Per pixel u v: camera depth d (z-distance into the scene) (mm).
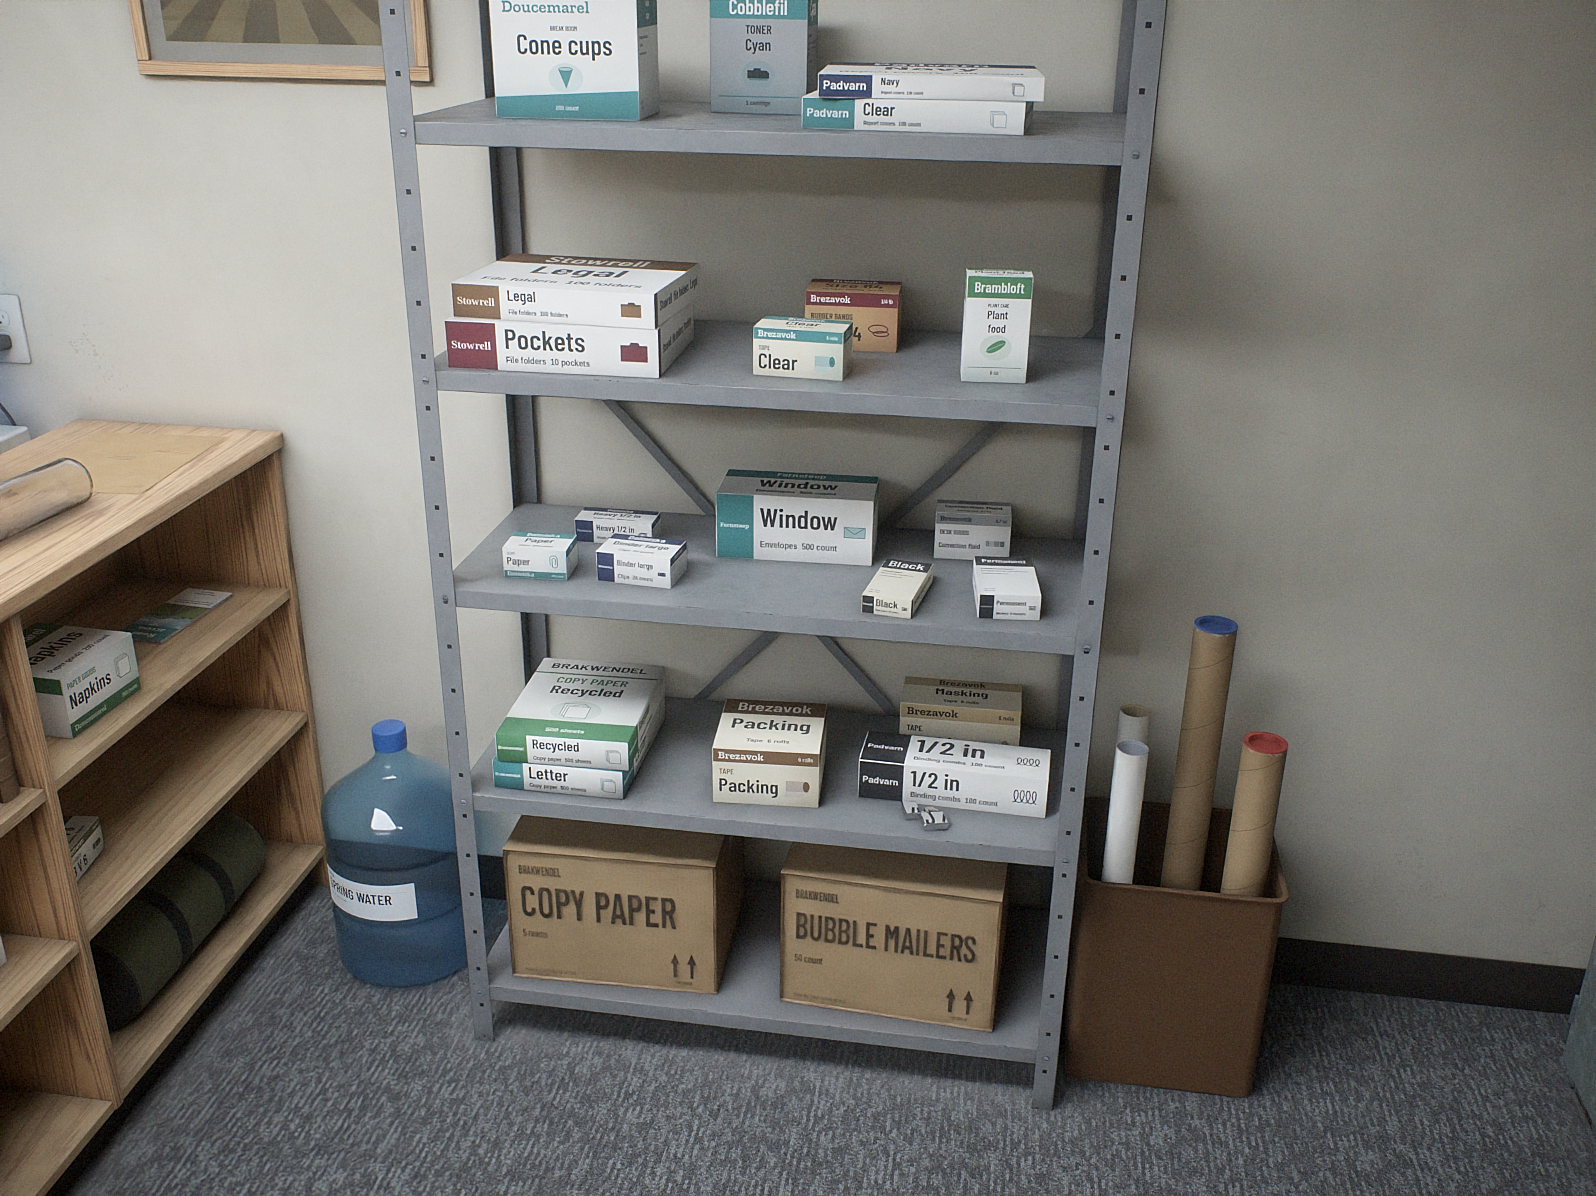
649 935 2485
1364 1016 2663
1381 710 2506
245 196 2476
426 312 2067
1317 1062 2549
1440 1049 2584
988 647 2130
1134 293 1900
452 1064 2521
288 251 2502
